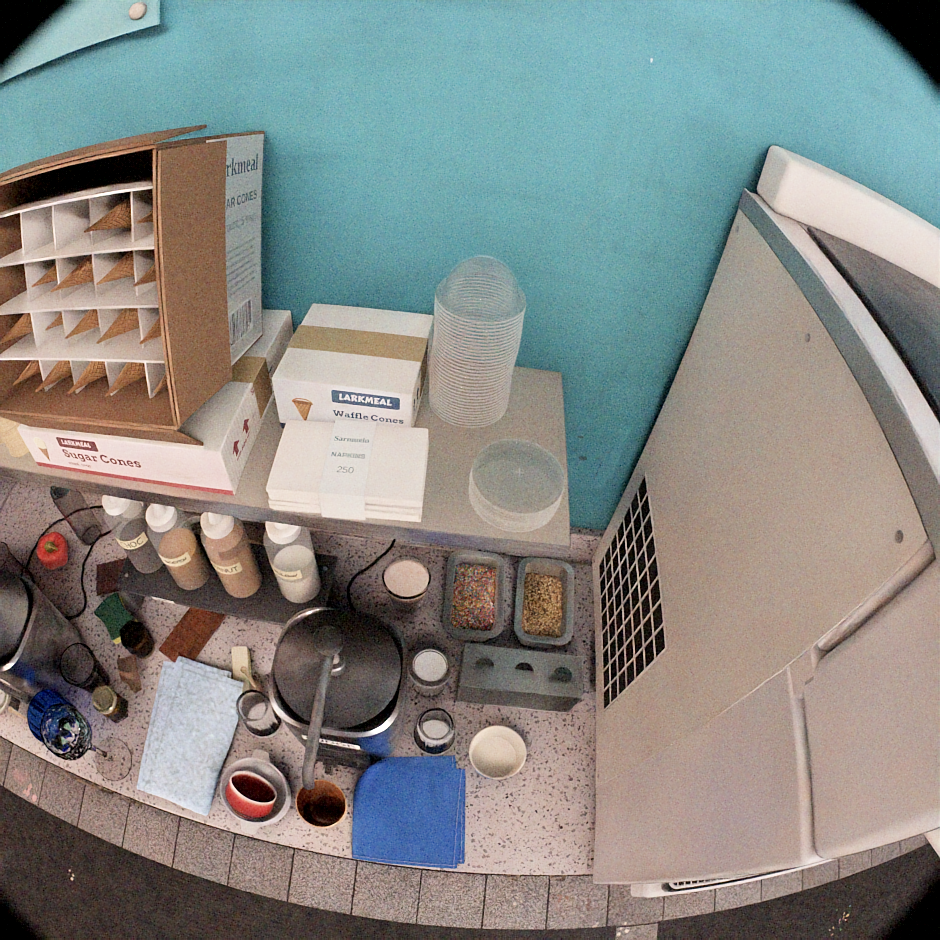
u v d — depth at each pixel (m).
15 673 0.685
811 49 0.379
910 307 0.392
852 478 0.344
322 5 0.422
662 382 0.805
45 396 0.522
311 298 0.744
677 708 0.599
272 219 0.647
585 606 1.093
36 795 1.343
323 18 0.436
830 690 0.330
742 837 0.383
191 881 1.308
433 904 1.384
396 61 0.482
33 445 0.585
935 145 0.405
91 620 0.952
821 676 0.346
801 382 0.426
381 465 0.619
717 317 0.616
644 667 0.730
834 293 0.379
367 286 0.725
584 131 0.533
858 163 0.474
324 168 0.591
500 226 0.643
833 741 0.308
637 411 0.855
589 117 0.518
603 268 0.673
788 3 0.342
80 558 1.035
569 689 0.888
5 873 1.084
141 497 0.627
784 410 0.455
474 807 0.832
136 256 0.445
